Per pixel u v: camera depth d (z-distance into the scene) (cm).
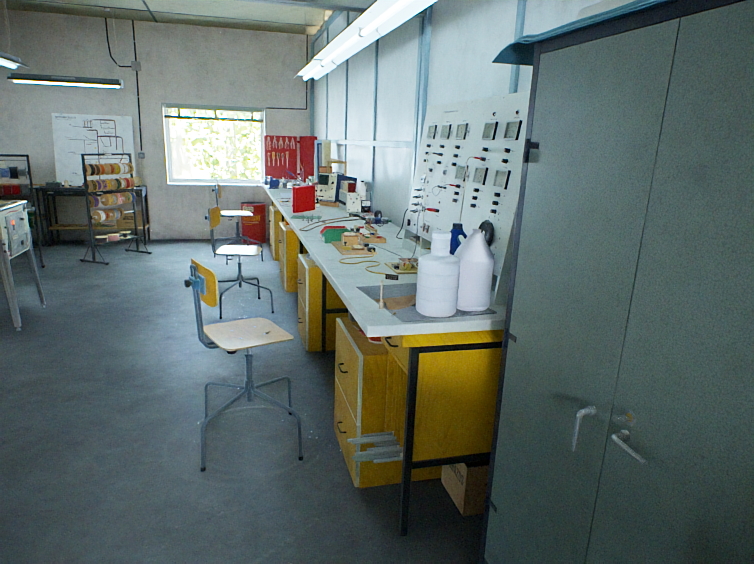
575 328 137.4
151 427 285.5
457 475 229.5
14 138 714.4
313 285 382.1
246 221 777.9
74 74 711.5
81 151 729.8
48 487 234.6
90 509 221.9
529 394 160.2
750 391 91.1
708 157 97.5
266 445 272.7
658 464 111.7
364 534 213.4
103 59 715.1
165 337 412.6
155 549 201.8
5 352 374.3
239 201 808.7
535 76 151.1
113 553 199.2
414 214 309.0
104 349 385.6
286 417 300.8
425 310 193.2
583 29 130.2
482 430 209.4
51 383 331.0
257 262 671.1
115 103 732.6
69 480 239.8
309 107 796.9
